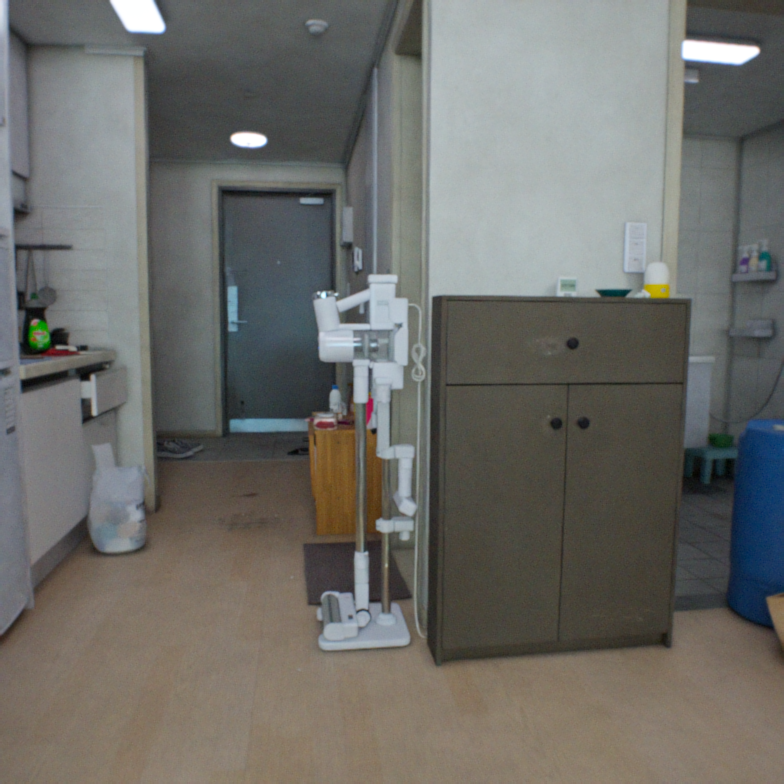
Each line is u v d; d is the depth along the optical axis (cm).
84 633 207.2
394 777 142.8
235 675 184.1
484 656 195.1
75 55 309.7
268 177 541.8
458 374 181.8
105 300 323.8
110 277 322.9
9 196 209.0
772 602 194.3
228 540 298.0
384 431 199.6
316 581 250.1
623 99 205.1
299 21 285.4
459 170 200.3
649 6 203.1
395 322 199.6
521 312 182.5
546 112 202.1
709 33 262.4
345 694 175.3
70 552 279.6
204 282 543.5
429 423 207.4
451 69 196.7
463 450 184.3
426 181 205.2
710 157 411.4
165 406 549.7
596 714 166.2
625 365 188.5
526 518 189.2
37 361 233.8
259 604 231.0
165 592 240.0
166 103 395.4
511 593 191.0
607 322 186.3
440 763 147.5
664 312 188.5
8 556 202.3
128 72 314.0
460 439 183.9
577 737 156.9
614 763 147.2
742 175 412.5
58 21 282.7
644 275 212.2
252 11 275.7
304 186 545.7
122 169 318.4
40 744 151.6
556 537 191.1
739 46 266.4
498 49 198.0
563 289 190.9
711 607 228.8
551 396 186.3
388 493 207.5
